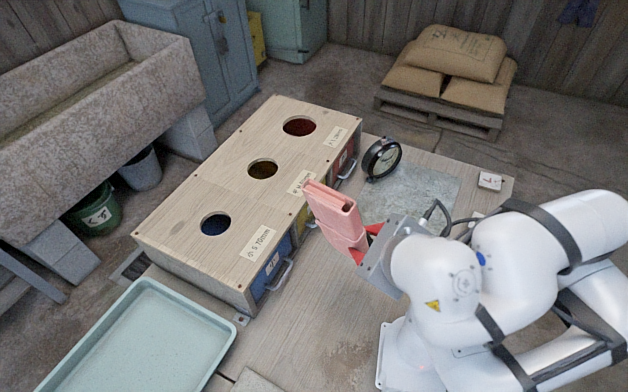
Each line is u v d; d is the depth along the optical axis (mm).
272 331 751
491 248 389
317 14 2845
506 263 380
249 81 2571
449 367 455
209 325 758
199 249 725
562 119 2420
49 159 1331
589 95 2543
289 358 714
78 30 1779
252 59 2500
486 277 404
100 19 1857
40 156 1299
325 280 826
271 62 3014
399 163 1075
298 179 849
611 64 2354
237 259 708
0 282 1497
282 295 804
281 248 799
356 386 678
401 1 2697
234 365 708
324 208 536
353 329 750
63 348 1483
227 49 2231
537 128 2362
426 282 358
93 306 1603
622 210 402
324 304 788
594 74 2437
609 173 2077
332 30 3138
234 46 2294
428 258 363
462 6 2526
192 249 726
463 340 367
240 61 2401
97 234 1840
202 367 703
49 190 1371
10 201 1259
